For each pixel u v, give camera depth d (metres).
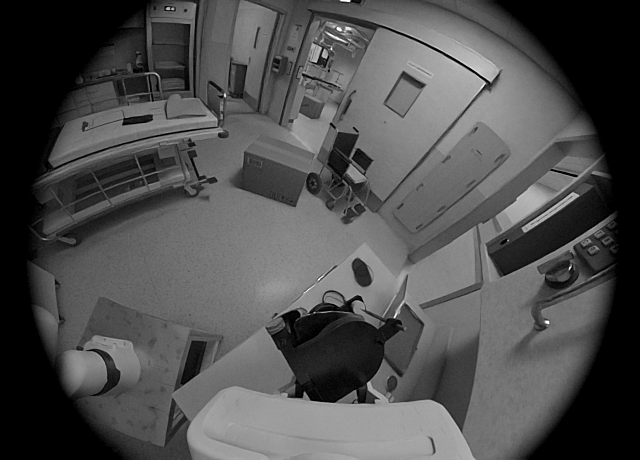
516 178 1.070
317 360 0.134
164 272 1.044
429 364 0.514
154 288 0.954
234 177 1.860
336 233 2.015
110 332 0.305
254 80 2.788
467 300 0.657
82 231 0.800
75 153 0.426
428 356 0.554
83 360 0.146
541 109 0.714
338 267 0.638
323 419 0.092
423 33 0.984
